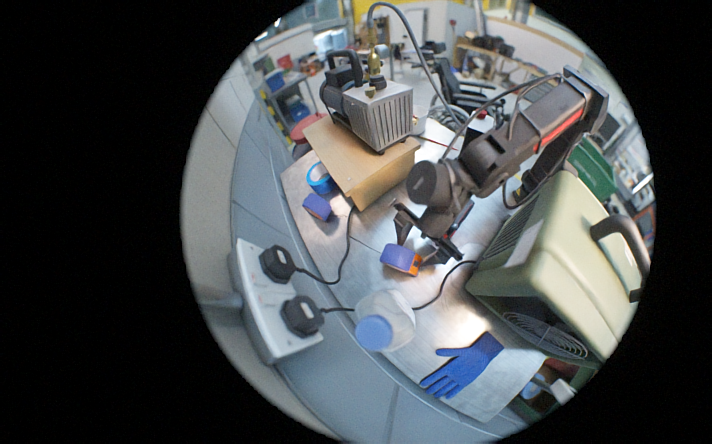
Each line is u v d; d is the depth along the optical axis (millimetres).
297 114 1756
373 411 105
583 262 123
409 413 137
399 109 298
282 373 70
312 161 543
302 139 635
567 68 102
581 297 109
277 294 128
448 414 178
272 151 593
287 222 387
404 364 271
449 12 1959
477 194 220
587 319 94
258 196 276
